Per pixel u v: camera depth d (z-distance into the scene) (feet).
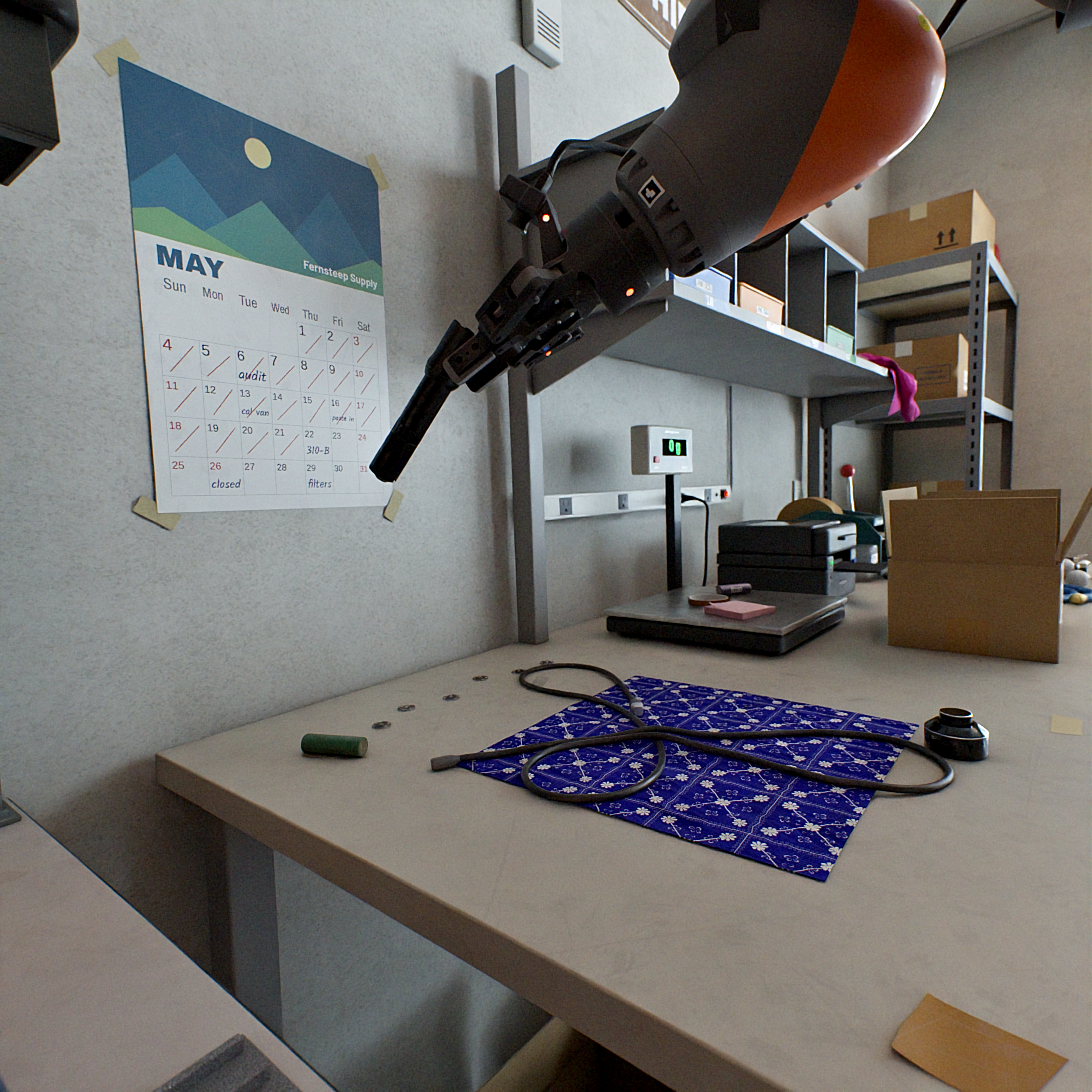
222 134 2.476
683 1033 1.065
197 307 2.416
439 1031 3.418
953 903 1.361
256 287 2.579
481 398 3.514
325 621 2.843
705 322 3.470
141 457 2.293
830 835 1.607
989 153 8.749
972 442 6.636
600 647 3.508
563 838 1.638
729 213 1.502
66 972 1.264
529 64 3.733
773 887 1.422
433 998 3.379
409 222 3.128
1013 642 3.057
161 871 2.385
